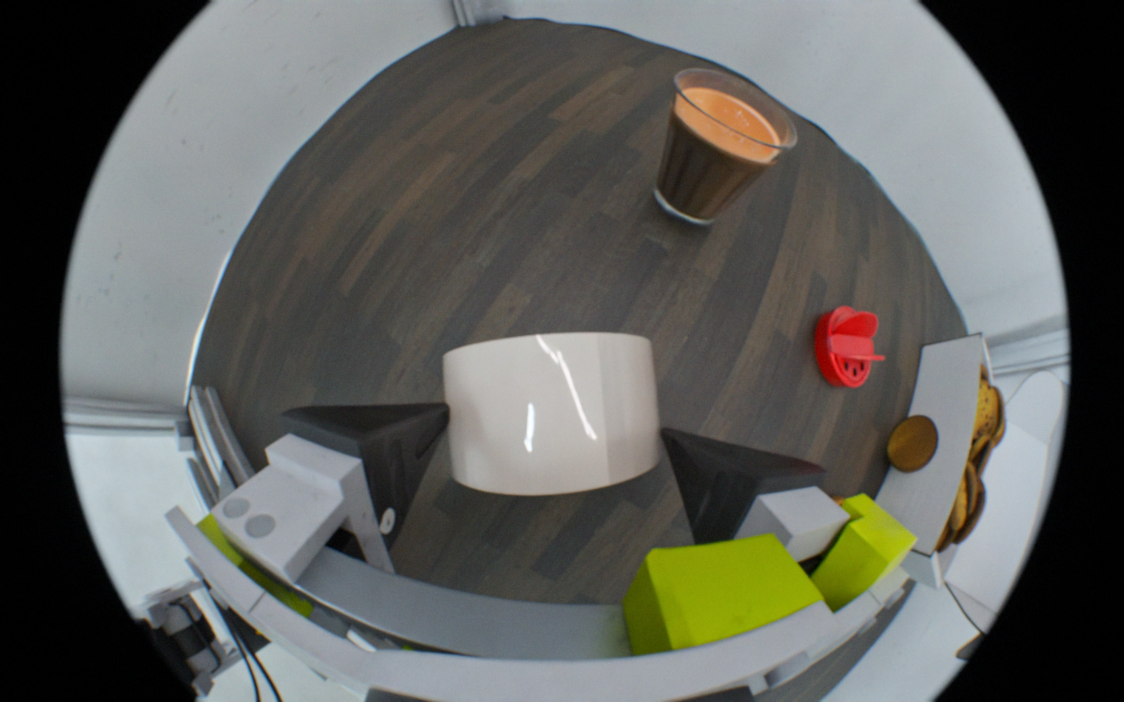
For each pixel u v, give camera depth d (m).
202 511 0.127
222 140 0.103
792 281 0.180
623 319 0.180
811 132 0.206
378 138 0.216
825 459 0.162
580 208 0.192
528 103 0.211
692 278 0.183
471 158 0.203
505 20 0.257
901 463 0.128
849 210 0.189
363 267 0.193
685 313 0.180
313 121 0.217
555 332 0.181
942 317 0.168
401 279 0.190
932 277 0.176
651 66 0.220
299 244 0.202
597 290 0.183
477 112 0.212
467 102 0.216
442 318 0.184
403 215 0.197
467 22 0.256
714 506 0.064
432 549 0.164
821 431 0.165
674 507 0.164
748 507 0.050
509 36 0.242
